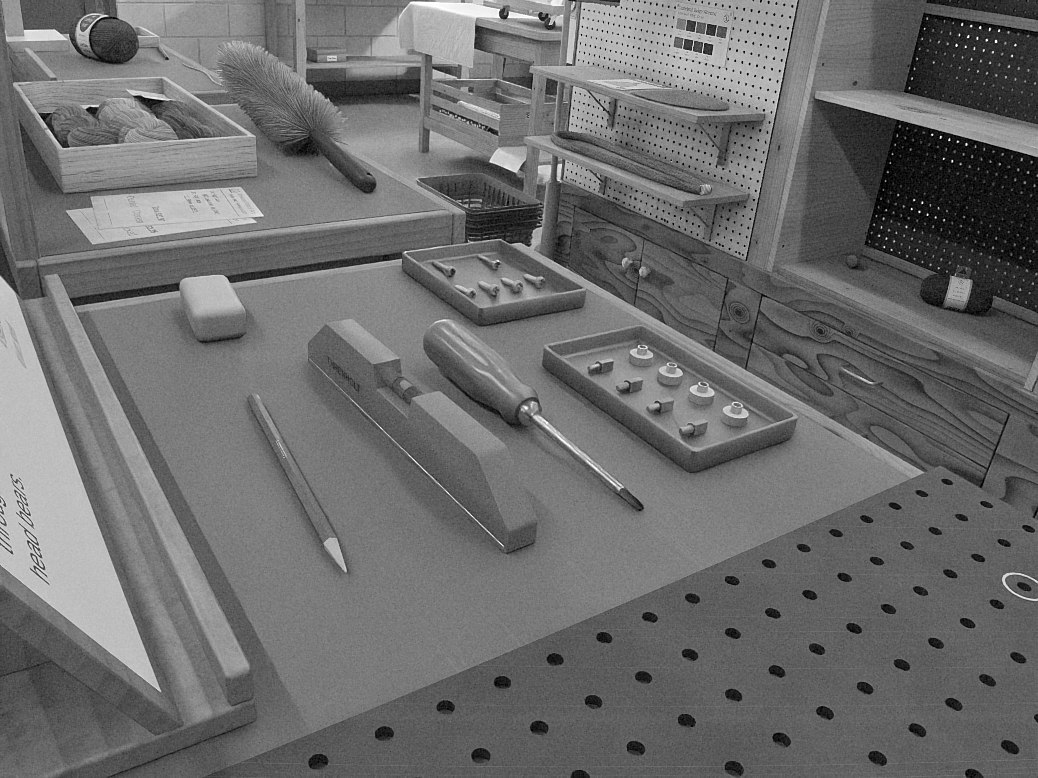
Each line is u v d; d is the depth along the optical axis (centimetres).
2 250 132.9
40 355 52.6
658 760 31.3
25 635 25.2
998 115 203.6
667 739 32.2
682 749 31.8
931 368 195.2
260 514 43.0
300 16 523.6
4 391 38.7
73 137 86.9
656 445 51.2
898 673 36.0
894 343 202.0
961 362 189.1
